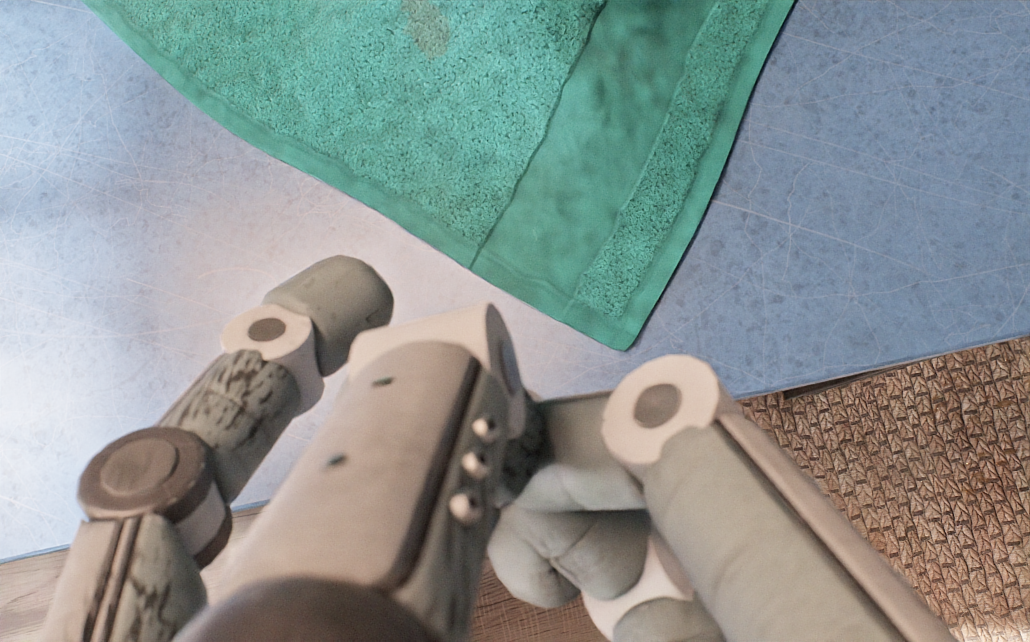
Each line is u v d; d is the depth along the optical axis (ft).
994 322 0.896
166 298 1.041
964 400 3.255
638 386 0.329
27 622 3.654
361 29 1.003
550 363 0.956
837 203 0.946
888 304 0.916
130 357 1.032
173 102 1.098
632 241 0.958
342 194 1.036
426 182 1.001
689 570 0.269
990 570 3.121
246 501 0.973
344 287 0.461
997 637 3.070
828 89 0.975
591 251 0.962
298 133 1.046
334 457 0.195
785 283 0.936
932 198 0.932
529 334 0.966
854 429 3.290
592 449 0.326
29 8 1.162
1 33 1.160
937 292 0.911
